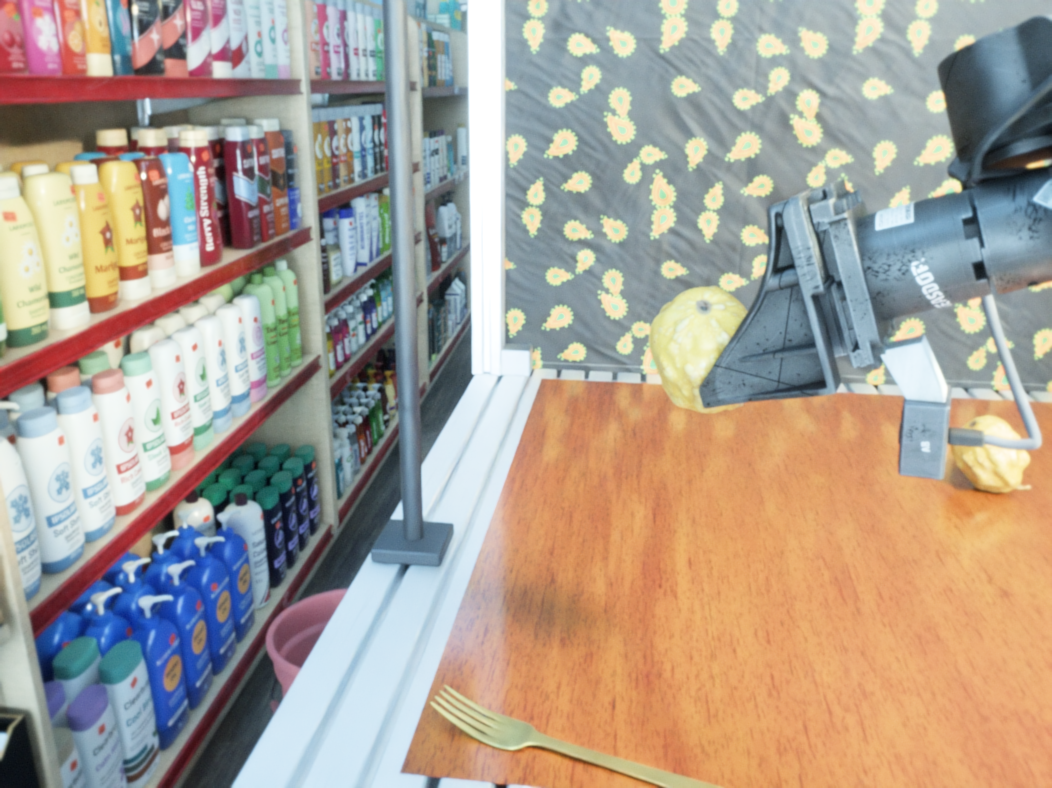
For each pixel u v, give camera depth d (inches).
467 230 183.19
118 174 53.87
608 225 47.37
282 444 92.76
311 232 86.05
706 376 19.96
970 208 17.25
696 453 38.87
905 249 17.72
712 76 44.37
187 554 73.16
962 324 46.65
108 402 53.84
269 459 89.05
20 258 44.94
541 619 26.73
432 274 150.13
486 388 47.08
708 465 37.65
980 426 34.98
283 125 83.04
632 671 24.38
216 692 69.39
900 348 18.87
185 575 71.95
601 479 36.24
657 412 43.70
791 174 45.37
